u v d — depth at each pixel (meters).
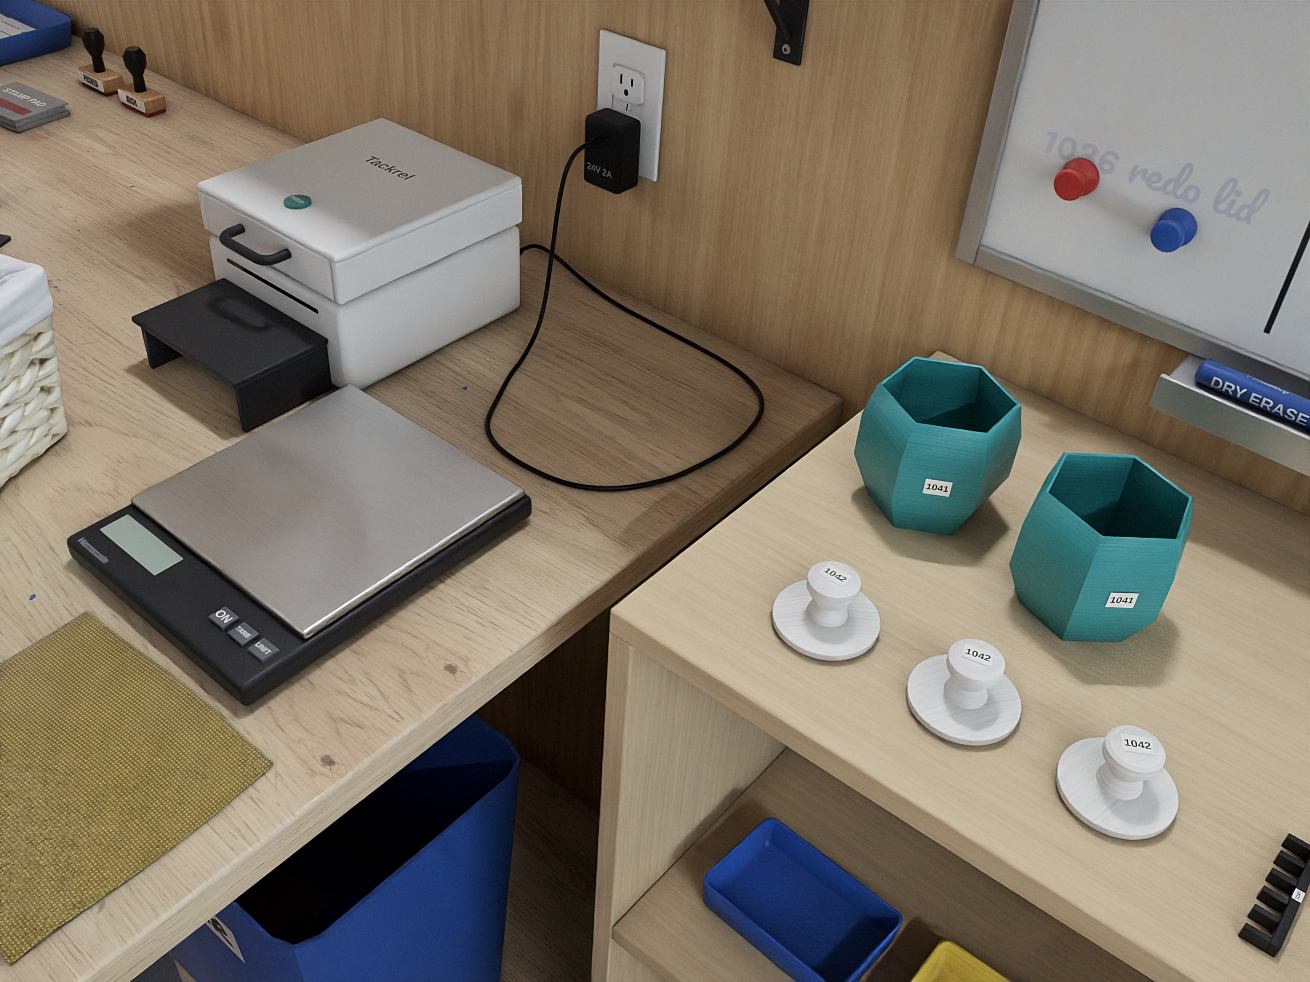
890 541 0.764
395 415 0.920
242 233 0.970
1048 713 0.660
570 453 0.944
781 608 0.700
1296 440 0.713
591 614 0.842
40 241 1.153
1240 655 0.704
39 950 0.599
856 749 0.633
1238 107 0.710
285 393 0.953
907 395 0.797
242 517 0.820
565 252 1.169
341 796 0.699
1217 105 0.717
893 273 0.939
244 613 0.760
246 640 0.739
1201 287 0.776
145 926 0.614
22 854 0.639
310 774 0.696
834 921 0.908
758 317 1.050
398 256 0.951
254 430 0.942
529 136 1.126
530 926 1.395
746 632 0.695
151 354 0.989
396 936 1.042
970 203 0.850
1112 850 0.593
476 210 0.997
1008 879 0.590
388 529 0.820
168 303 0.985
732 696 0.666
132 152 1.316
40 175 1.261
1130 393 0.857
